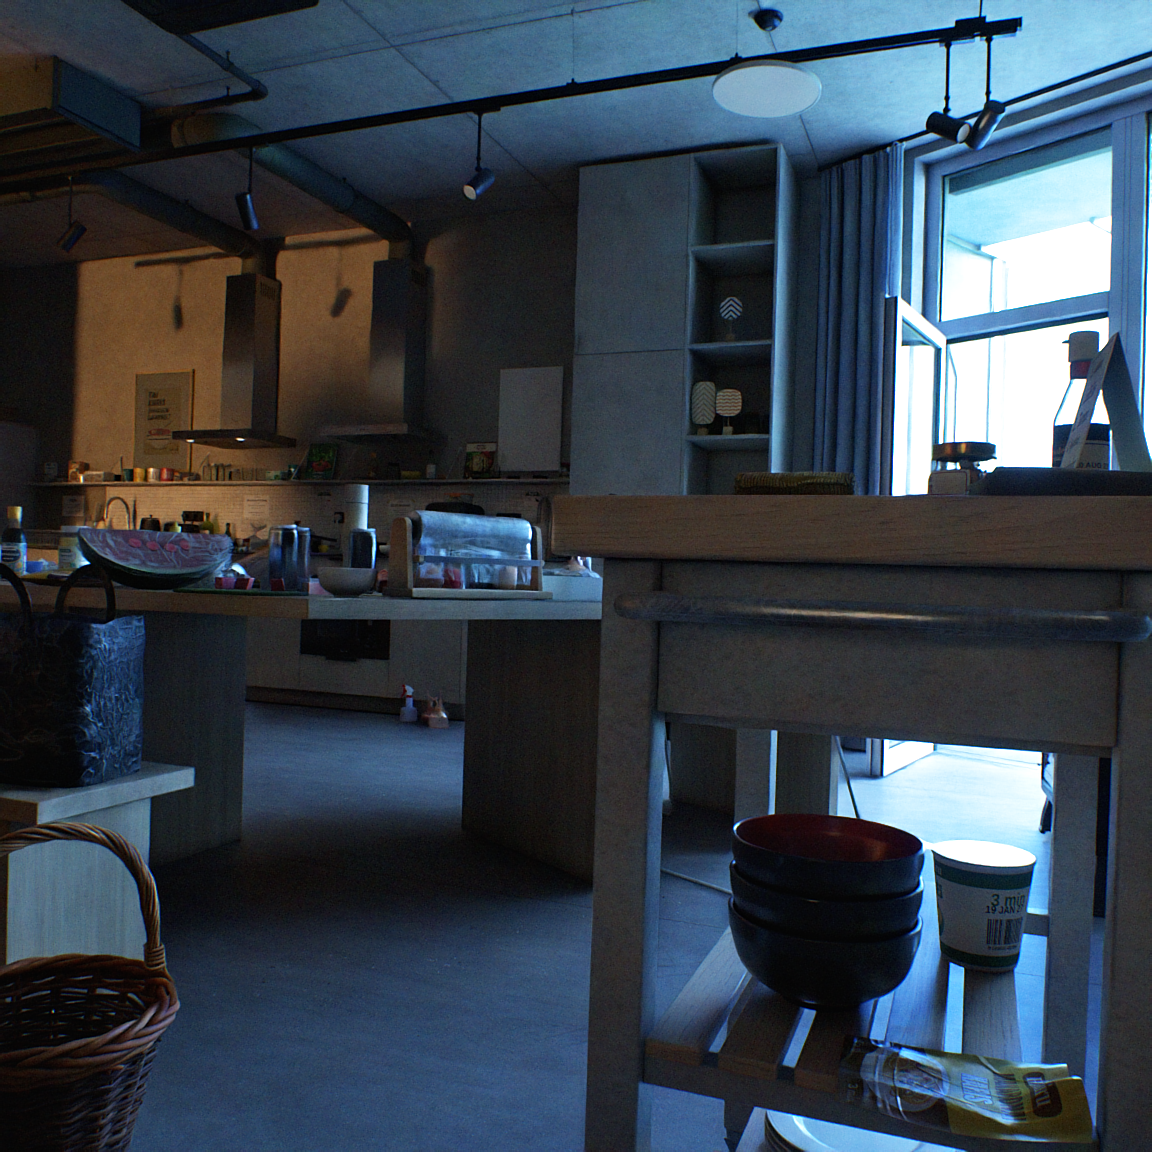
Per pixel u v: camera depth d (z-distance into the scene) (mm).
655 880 820
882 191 5000
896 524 678
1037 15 3836
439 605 2134
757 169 5260
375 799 3650
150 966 1500
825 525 694
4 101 4481
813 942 810
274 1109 1531
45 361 7534
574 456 5343
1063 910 1154
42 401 7540
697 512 727
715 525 722
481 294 6221
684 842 3190
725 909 2548
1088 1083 1686
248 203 4442
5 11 4025
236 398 6588
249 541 6192
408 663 5692
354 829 3218
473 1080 1643
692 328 5198
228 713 2977
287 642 5990
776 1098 765
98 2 3949
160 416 7104
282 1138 1453
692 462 5274
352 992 1972
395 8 3949
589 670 2756
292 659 5976
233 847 2962
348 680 5834
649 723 795
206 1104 1538
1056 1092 685
